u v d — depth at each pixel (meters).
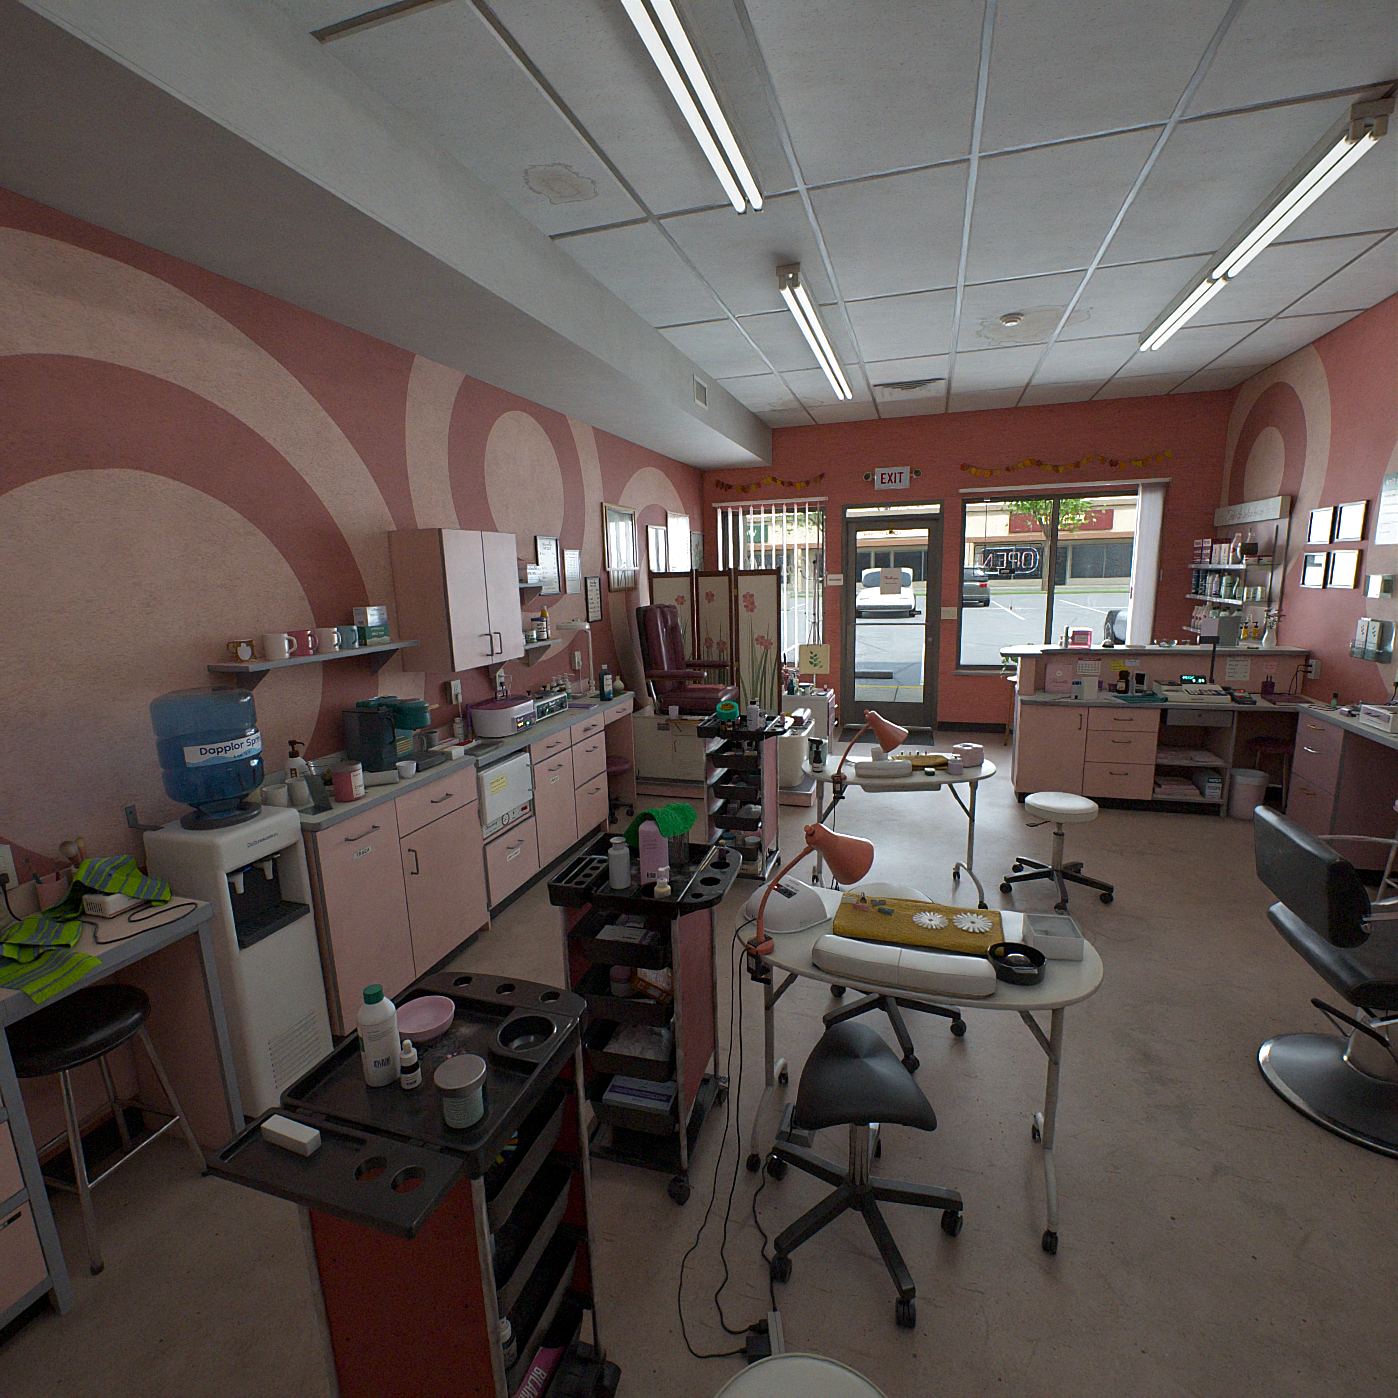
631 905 1.762
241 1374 1.492
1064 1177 1.927
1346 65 1.988
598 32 1.814
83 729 2.007
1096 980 1.655
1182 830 4.363
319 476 2.767
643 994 1.990
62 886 1.889
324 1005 2.403
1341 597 4.245
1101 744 4.661
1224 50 1.926
